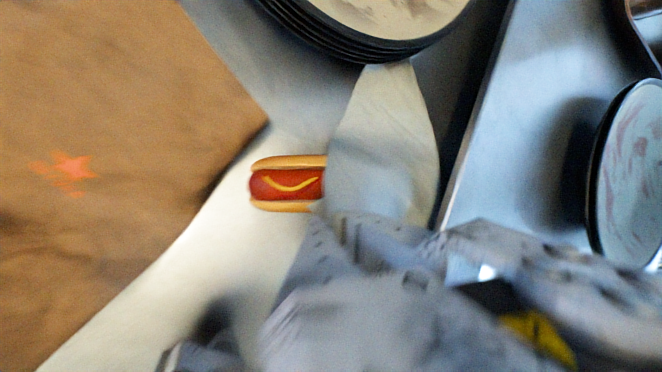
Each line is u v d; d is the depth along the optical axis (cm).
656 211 30.6
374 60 18.6
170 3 12.5
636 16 27.3
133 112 12.7
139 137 13.0
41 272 11.8
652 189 30.8
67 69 11.4
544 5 22.5
